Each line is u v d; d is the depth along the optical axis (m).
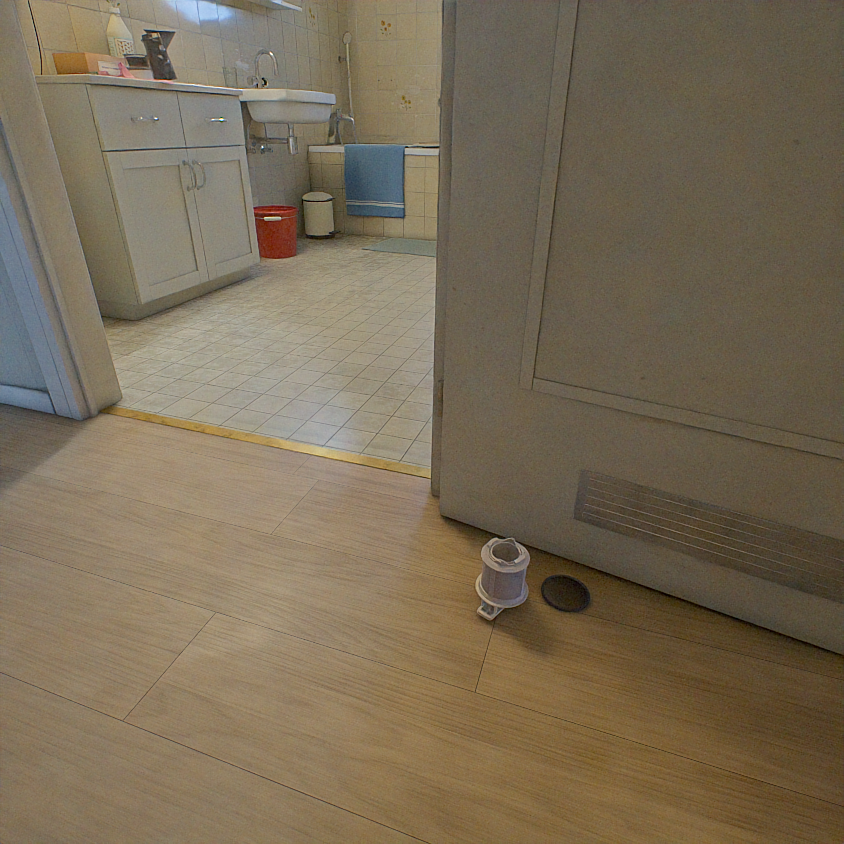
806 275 0.640
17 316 1.347
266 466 1.249
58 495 1.143
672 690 0.763
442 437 1.004
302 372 1.723
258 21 3.053
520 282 0.810
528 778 0.658
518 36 0.680
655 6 0.605
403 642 0.828
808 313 0.654
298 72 3.489
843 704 0.747
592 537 0.936
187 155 2.187
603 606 0.895
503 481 0.978
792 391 0.697
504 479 0.975
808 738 0.705
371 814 0.621
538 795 0.641
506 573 0.829
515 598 0.858
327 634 0.840
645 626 0.860
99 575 0.943
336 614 0.874
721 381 0.733
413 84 4.004
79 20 2.096
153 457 1.276
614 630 0.853
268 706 0.735
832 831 0.612
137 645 0.818
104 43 2.207
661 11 0.604
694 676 0.783
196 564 0.969
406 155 3.531
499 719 0.723
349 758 0.676
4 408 1.484
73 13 2.069
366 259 3.177
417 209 3.664
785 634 0.839
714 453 0.777
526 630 0.851
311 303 2.386
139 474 1.214
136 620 0.859
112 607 0.881
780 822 0.619
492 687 0.764
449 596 0.910
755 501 0.777
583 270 0.760
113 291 2.106
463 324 0.886
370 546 1.016
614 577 0.953
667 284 0.715
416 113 4.085
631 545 0.905
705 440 0.775
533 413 0.891
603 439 0.851
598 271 0.750
